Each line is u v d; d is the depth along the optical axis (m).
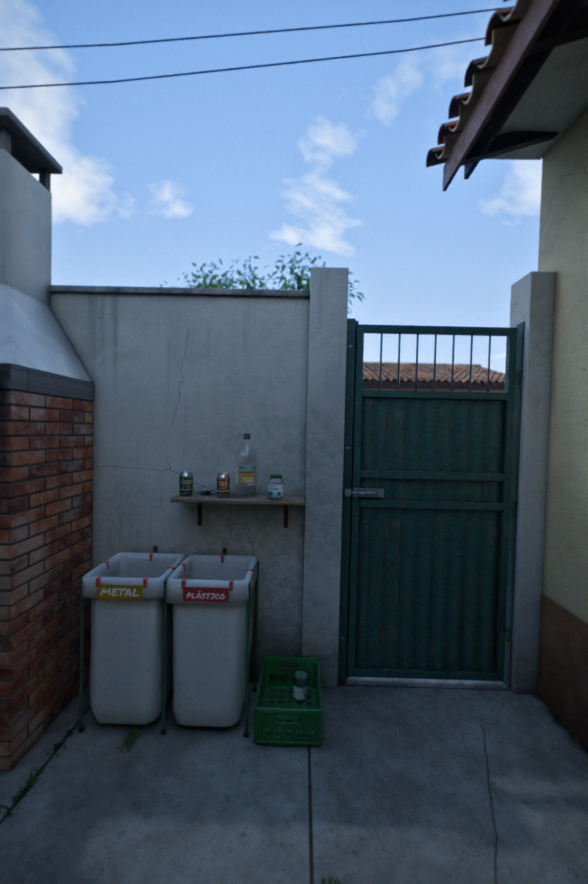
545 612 2.020
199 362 2.085
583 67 1.632
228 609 1.732
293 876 1.204
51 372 1.731
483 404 2.104
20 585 1.578
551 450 2.022
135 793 1.465
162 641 1.792
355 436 2.102
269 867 1.227
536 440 2.043
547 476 2.050
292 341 2.077
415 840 1.320
